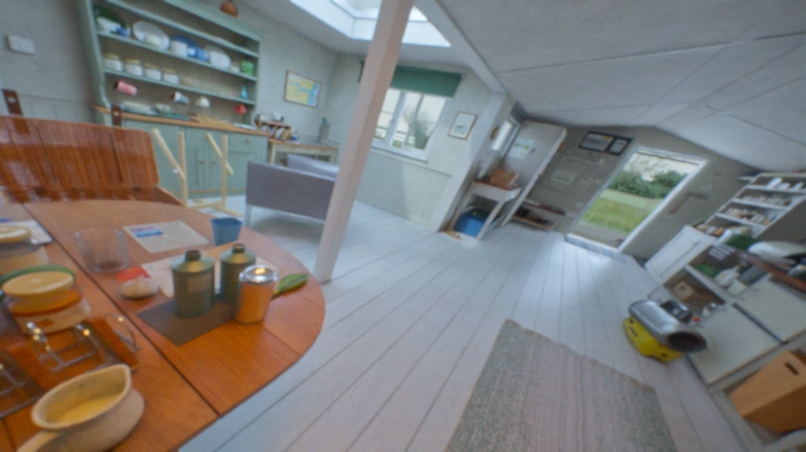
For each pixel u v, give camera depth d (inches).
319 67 122.70
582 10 44.73
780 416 49.42
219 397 14.68
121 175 42.26
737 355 60.29
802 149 91.67
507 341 62.20
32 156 35.80
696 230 122.51
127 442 12.05
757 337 58.92
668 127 136.44
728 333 65.72
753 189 117.97
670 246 135.17
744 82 72.35
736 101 83.65
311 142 131.63
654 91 86.31
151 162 45.63
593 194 168.47
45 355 14.31
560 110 117.45
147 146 44.42
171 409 13.63
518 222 185.36
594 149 162.01
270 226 91.07
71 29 66.39
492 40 56.25
